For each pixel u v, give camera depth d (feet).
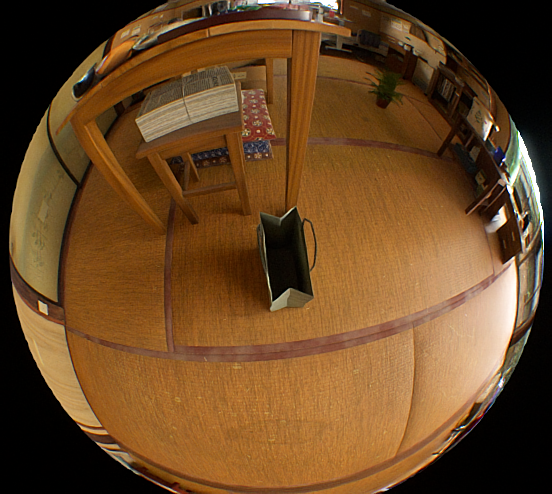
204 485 0.880
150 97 1.168
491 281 2.279
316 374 2.009
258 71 3.121
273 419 1.797
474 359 1.771
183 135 1.303
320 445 1.608
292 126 1.292
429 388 1.777
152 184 2.864
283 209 2.692
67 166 2.184
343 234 2.581
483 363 1.636
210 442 1.594
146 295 2.281
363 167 2.976
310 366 2.045
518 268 2.218
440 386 1.745
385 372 1.970
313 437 1.675
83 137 0.790
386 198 2.788
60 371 0.877
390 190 2.843
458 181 3.070
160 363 1.990
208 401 1.858
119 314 2.165
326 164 2.967
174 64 0.657
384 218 2.672
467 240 2.581
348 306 2.277
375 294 2.319
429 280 2.361
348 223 2.635
